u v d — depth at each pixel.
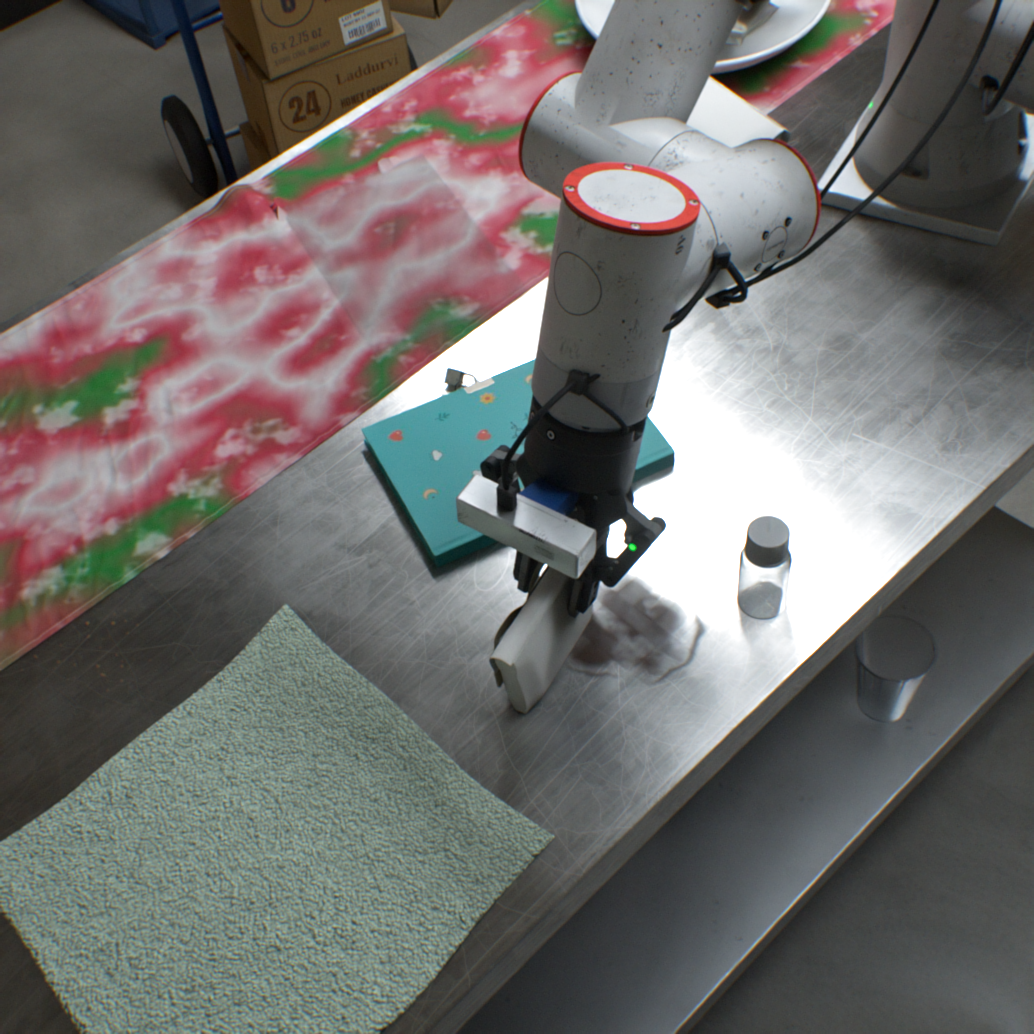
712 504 1.091
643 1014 1.498
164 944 0.907
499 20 1.532
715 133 1.320
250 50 2.396
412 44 3.112
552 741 0.973
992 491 1.093
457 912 0.900
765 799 1.638
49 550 1.120
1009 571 1.806
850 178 1.292
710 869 1.590
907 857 1.843
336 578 1.079
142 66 3.144
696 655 1.006
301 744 0.988
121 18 3.215
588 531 0.861
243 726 1.002
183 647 1.051
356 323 1.254
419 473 1.117
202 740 0.998
